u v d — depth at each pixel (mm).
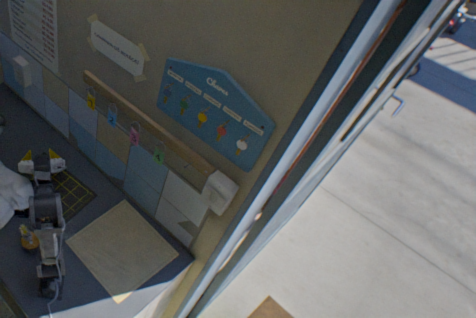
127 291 1356
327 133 988
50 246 1142
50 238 1107
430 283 2215
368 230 2428
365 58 1953
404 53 1044
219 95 950
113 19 1137
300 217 2495
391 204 2536
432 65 3358
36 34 1514
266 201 1245
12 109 1898
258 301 2182
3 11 1640
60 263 1275
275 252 2355
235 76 905
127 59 1169
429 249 2340
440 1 1073
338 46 699
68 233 1495
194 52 964
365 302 2162
